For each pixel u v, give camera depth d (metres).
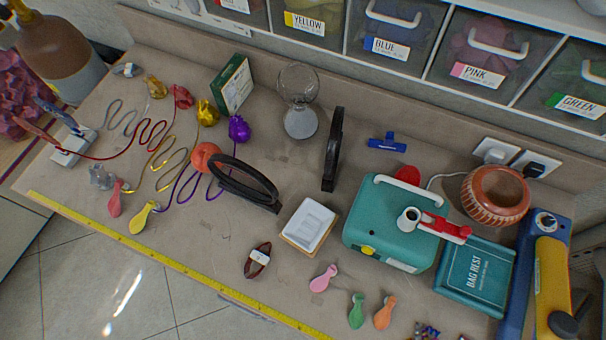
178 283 1.716
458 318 0.788
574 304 1.080
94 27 1.266
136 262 1.767
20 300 1.703
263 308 0.809
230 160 0.760
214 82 0.936
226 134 1.018
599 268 0.949
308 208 0.882
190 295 1.690
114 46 1.325
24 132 1.565
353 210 0.778
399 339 0.773
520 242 0.819
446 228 0.686
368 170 0.954
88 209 0.930
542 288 0.688
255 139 1.007
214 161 0.784
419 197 0.780
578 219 1.021
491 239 0.862
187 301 1.679
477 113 0.839
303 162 0.971
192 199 0.933
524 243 0.810
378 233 0.748
